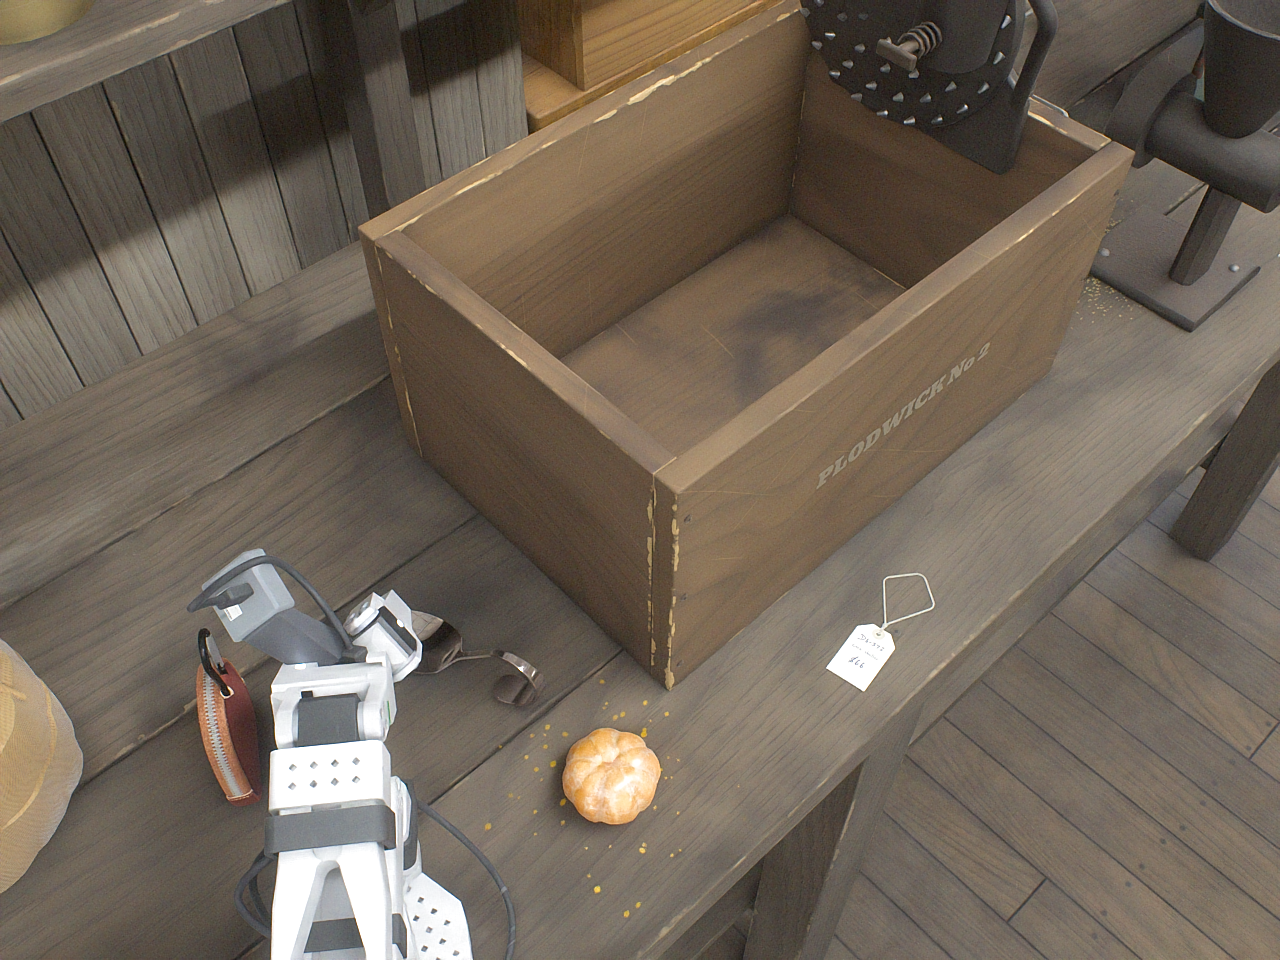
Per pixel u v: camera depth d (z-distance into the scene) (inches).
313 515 35.66
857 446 30.83
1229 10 36.26
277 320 40.82
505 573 34.35
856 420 29.76
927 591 33.95
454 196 31.33
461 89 44.76
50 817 28.59
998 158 34.52
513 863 29.09
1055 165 33.75
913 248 39.77
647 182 36.70
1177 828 62.29
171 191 38.76
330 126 41.61
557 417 27.62
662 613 29.28
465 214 31.98
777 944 51.70
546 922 28.20
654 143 35.81
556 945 27.88
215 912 28.36
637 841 29.42
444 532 35.29
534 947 27.85
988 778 64.04
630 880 28.82
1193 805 63.07
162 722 31.45
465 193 31.51
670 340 39.52
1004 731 65.74
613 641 32.95
